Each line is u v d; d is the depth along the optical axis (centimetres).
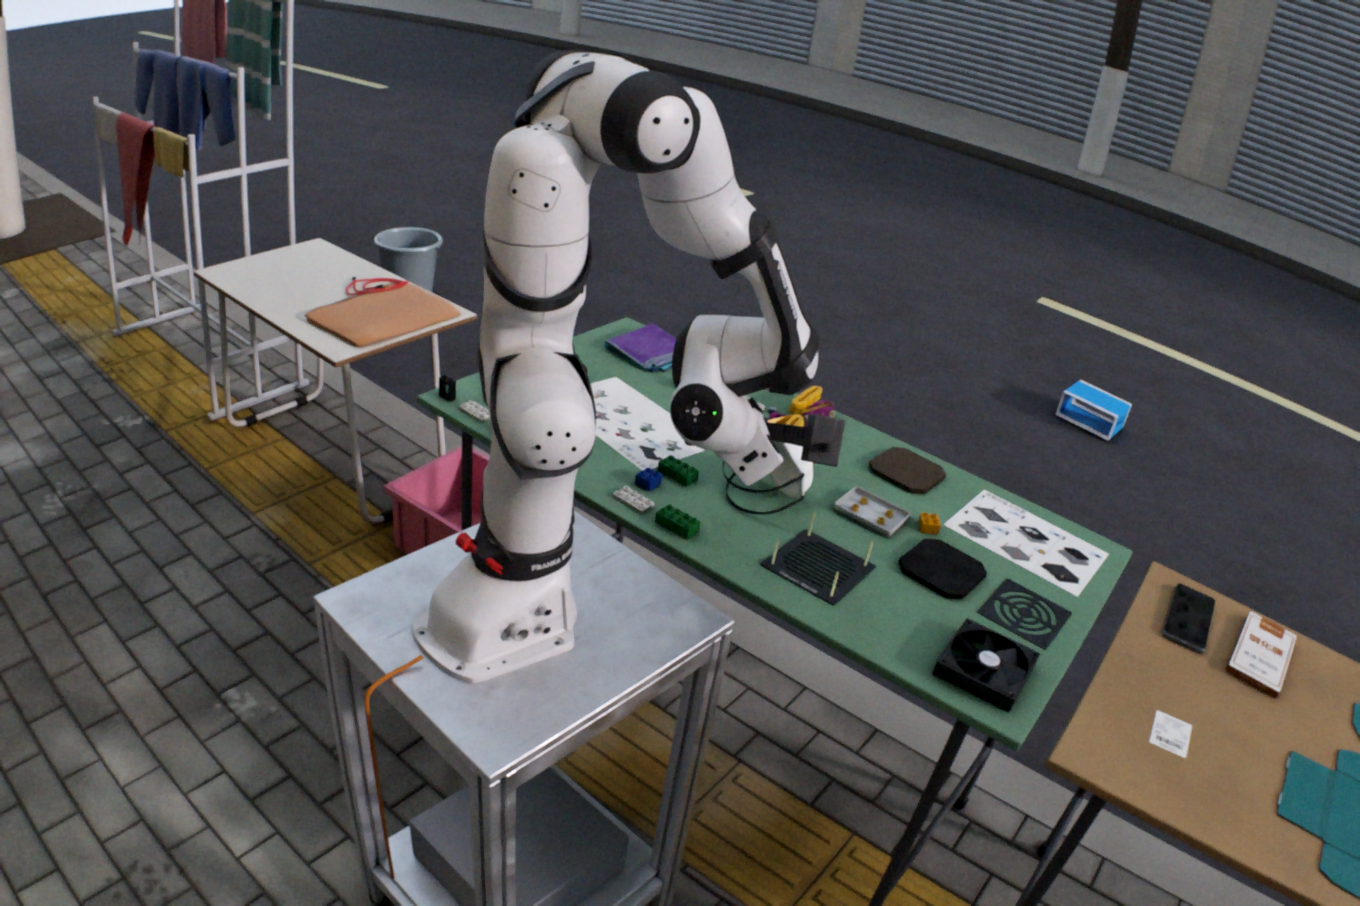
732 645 233.9
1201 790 109.1
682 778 142.4
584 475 156.2
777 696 220.3
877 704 221.3
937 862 182.1
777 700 219.2
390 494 238.0
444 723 105.6
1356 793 108.7
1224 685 127.9
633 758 198.9
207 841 161.3
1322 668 133.2
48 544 225.2
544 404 96.2
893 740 211.6
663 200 103.7
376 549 246.9
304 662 207.5
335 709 130.6
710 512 151.7
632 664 118.6
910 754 208.3
